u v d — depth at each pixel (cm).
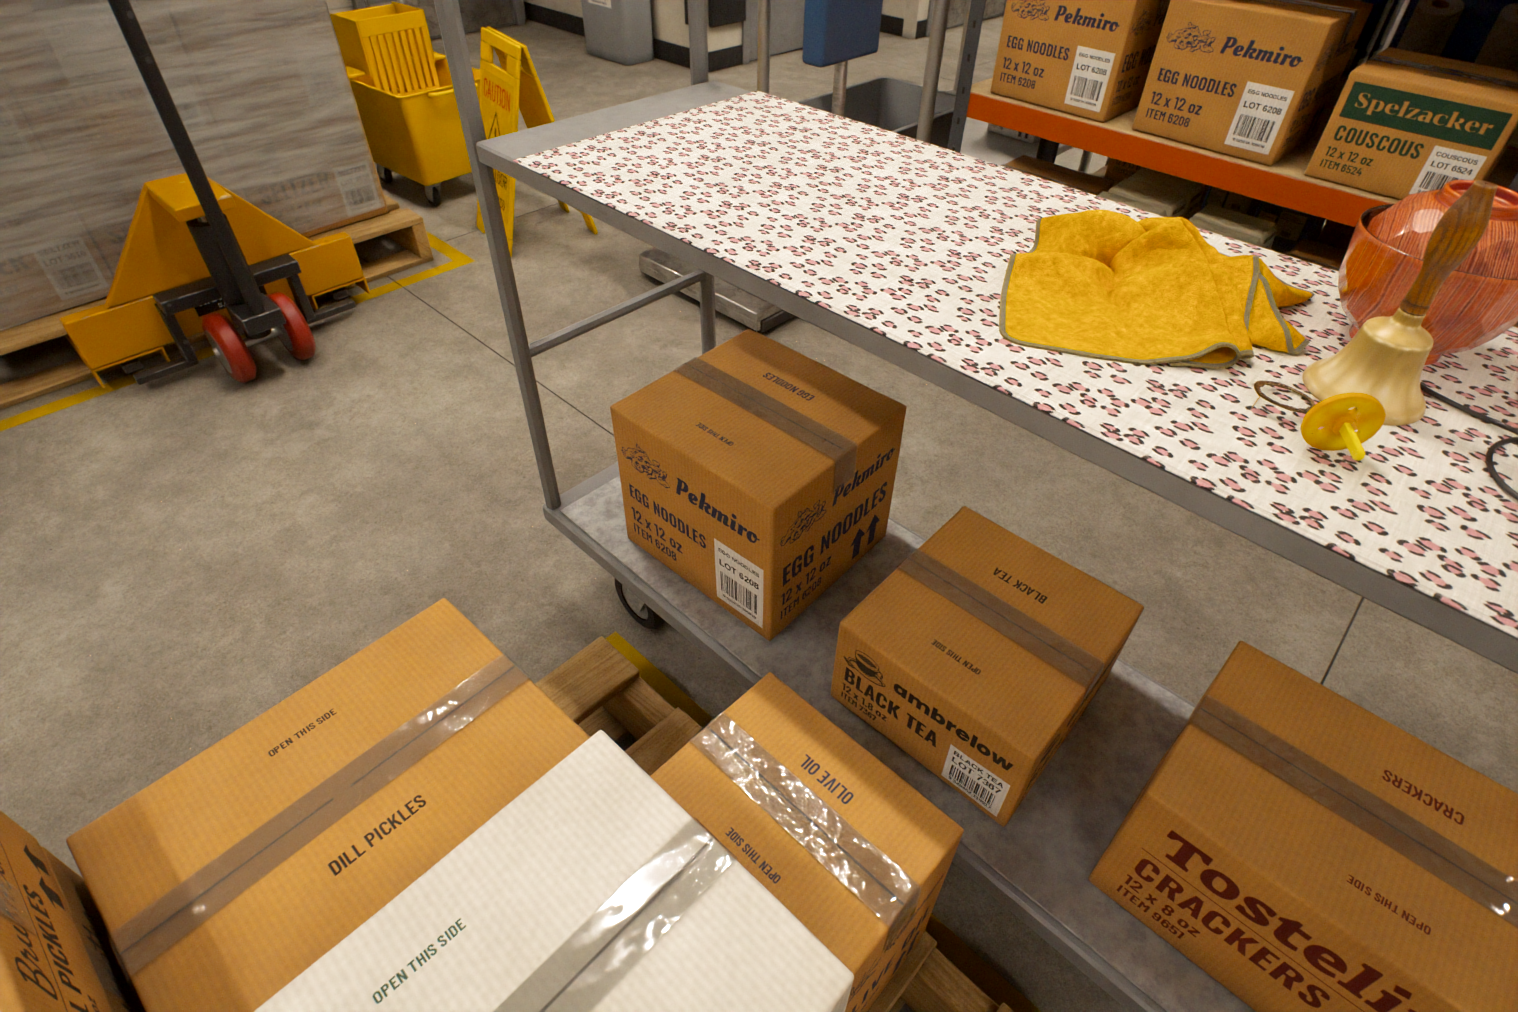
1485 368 63.1
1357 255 61.2
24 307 194.2
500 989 54.5
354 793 76.0
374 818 74.3
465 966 55.5
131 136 194.0
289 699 83.8
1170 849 80.0
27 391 196.0
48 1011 52.0
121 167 195.4
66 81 180.8
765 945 57.2
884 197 86.0
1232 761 81.3
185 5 190.0
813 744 83.3
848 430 111.5
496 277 109.4
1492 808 78.0
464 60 91.6
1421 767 81.1
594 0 426.1
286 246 211.2
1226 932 79.8
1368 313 61.5
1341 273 64.3
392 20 267.2
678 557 123.0
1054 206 85.4
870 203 84.7
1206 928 81.6
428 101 261.8
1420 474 53.0
